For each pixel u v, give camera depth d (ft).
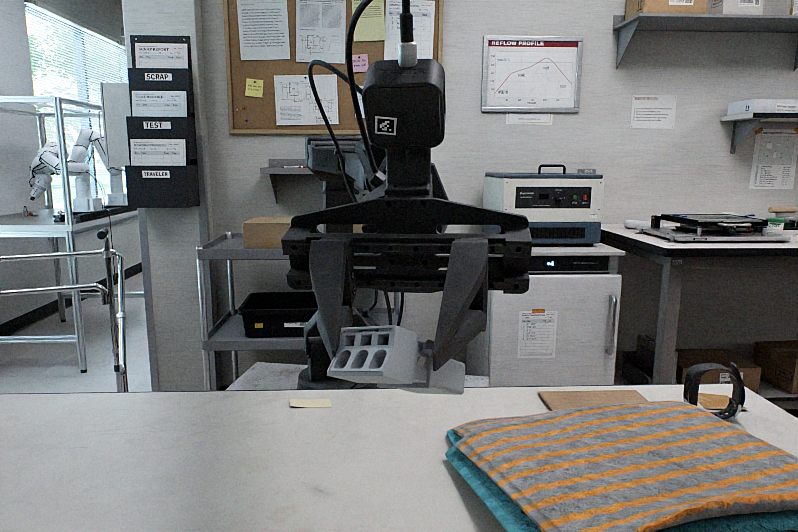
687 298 9.022
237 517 1.517
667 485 1.465
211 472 1.735
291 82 8.128
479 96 8.315
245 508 1.556
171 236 8.194
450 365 0.946
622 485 1.464
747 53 8.372
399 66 1.052
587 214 7.186
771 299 9.087
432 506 1.568
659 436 1.728
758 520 1.343
